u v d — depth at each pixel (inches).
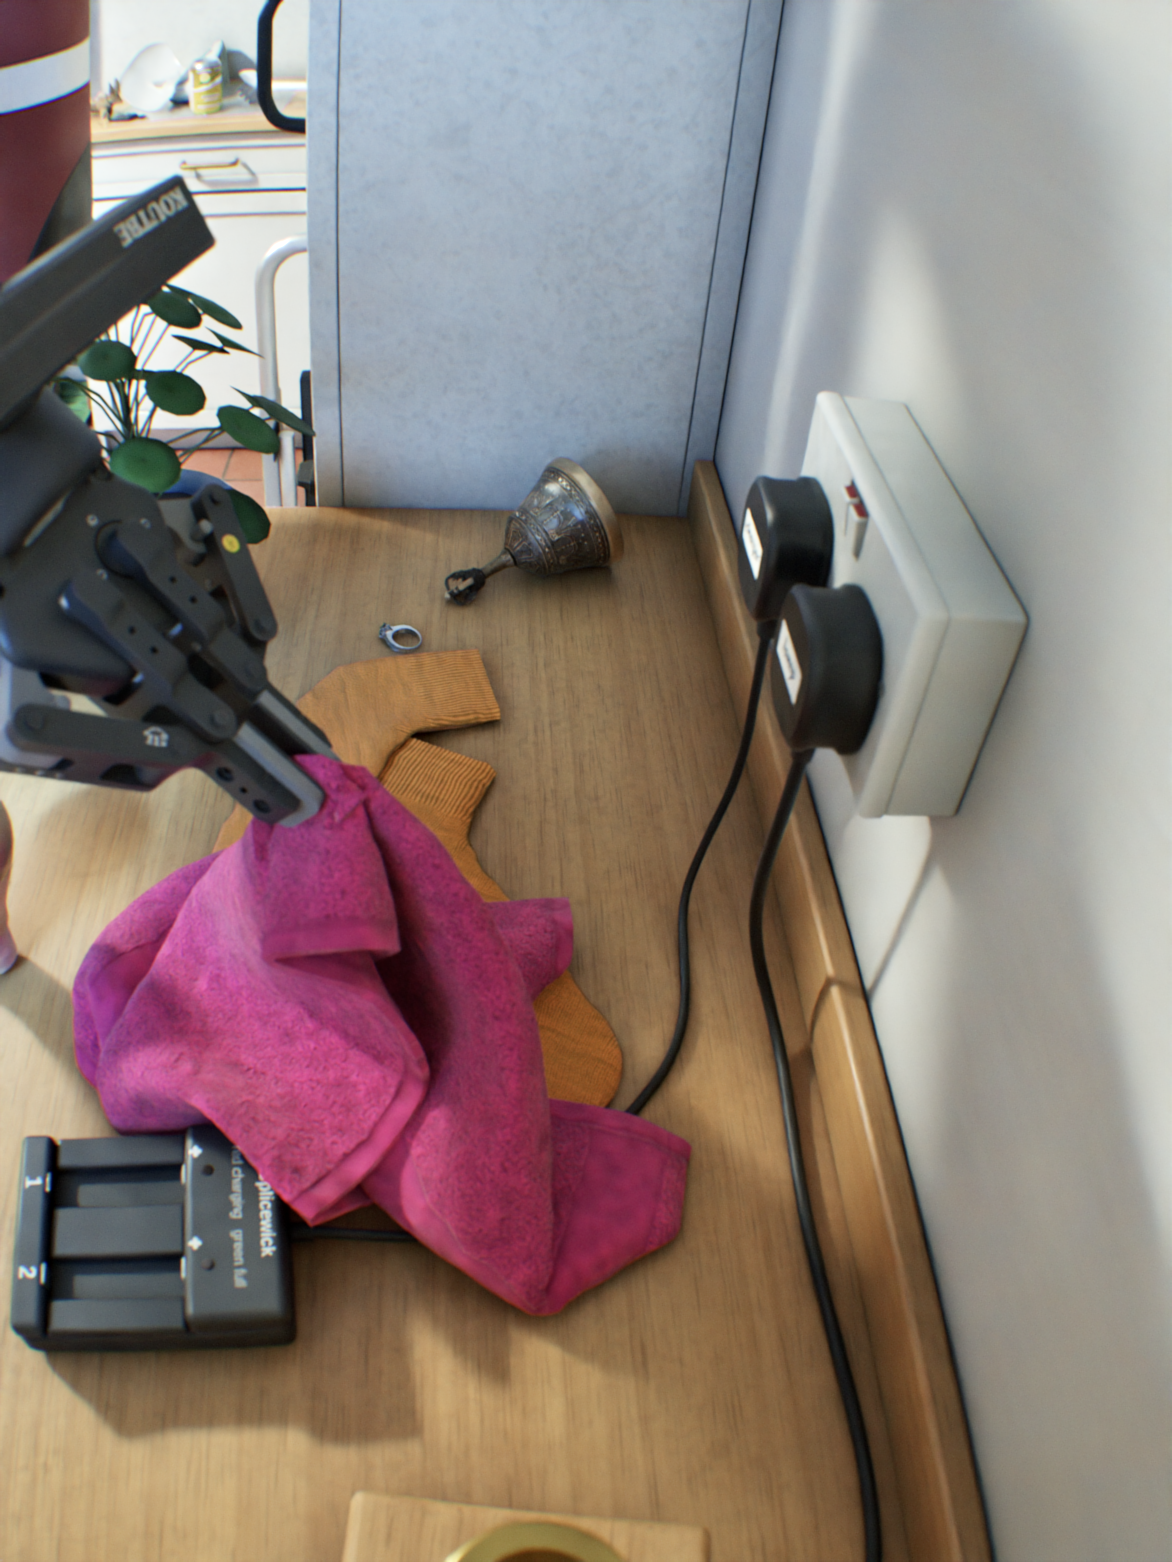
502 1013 16.40
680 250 27.68
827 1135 19.52
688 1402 16.10
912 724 14.77
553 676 27.40
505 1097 16.43
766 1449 15.64
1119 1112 11.52
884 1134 17.58
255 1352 16.01
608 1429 15.73
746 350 28.16
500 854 23.40
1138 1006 11.29
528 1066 16.54
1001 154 13.76
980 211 14.59
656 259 27.82
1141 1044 11.19
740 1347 16.77
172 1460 14.64
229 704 15.28
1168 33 9.45
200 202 85.71
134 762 13.51
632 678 27.59
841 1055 18.94
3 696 12.90
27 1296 14.99
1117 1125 11.54
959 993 15.81
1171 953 10.73
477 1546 8.09
